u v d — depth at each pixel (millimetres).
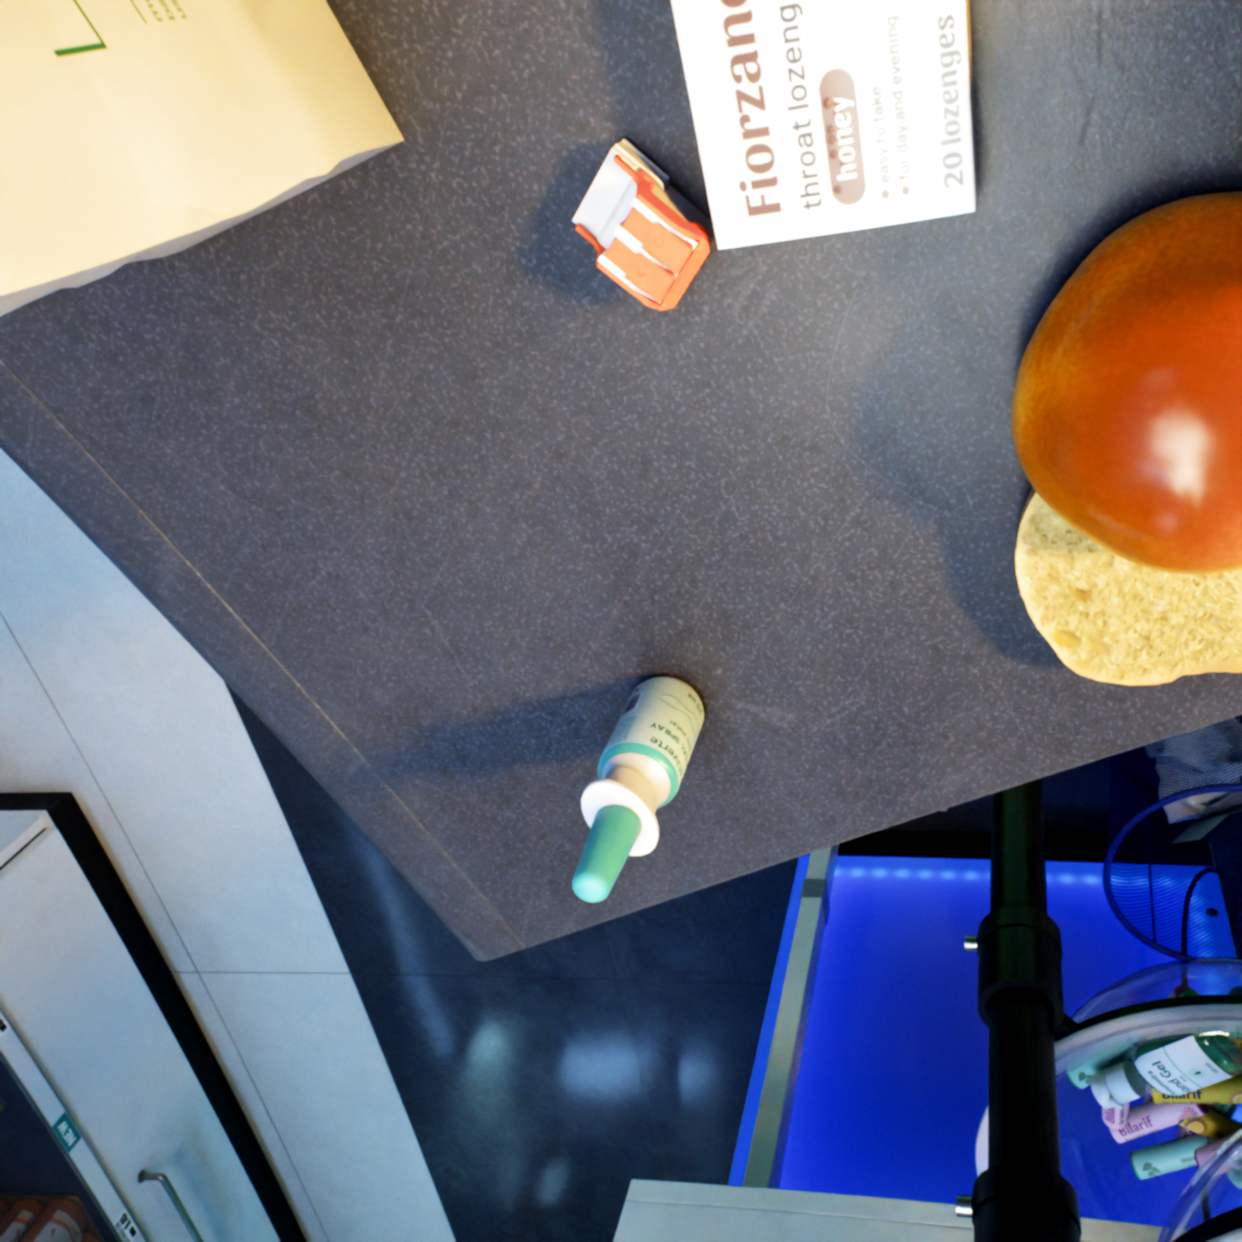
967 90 317
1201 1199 1194
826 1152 1343
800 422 398
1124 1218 1247
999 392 382
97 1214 2042
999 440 390
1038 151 344
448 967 2115
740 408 398
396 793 520
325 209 386
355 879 2028
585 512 429
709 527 425
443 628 468
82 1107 1989
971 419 388
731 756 480
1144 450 318
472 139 367
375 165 376
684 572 436
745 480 412
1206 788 1297
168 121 278
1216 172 340
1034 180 348
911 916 1631
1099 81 333
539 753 495
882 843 1768
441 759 505
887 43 314
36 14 254
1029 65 333
